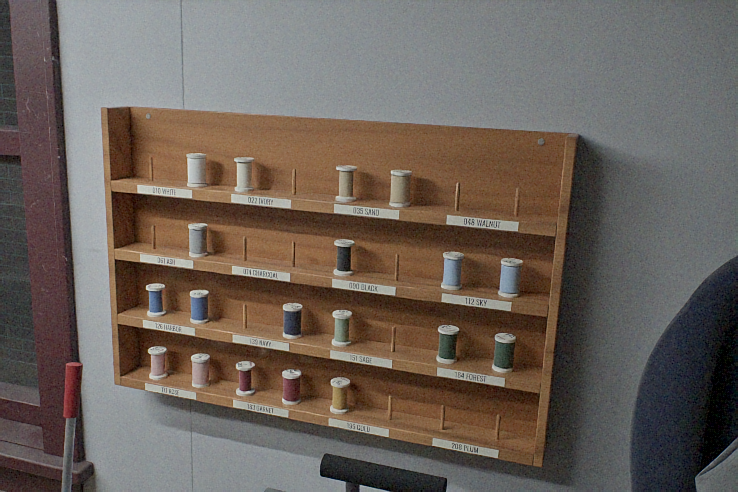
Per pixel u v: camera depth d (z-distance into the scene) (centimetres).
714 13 94.0
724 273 89.5
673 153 99.1
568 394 111.0
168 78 120.6
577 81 101.0
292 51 112.9
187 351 129.9
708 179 98.5
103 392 139.5
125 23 120.9
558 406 111.9
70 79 126.6
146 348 132.6
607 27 98.3
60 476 141.6
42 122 128.8
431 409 117.4
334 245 116.5
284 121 114.6
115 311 125.7
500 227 101.6
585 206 104.3
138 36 120.7
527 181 104.9
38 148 130.3
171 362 131.5
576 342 108.9
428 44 106.2
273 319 123.0
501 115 105.2
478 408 114.8
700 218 99.9
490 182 106.5
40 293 137.4
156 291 124.5
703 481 85.7
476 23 103.5
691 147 98.3
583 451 112.3
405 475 85.6
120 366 128.2
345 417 116.8
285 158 115.9
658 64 97.3
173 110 120.3
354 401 121.5
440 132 107.2
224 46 116.3
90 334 137.5
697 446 93.0
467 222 102.9
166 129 121.5
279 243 119.5
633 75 98.6
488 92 105.0
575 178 103.9
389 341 117.1
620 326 106.4
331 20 109.9
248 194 112.8
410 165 109.7
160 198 124.7
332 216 115.5
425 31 105.9
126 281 127.2
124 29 121.2
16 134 141.6
